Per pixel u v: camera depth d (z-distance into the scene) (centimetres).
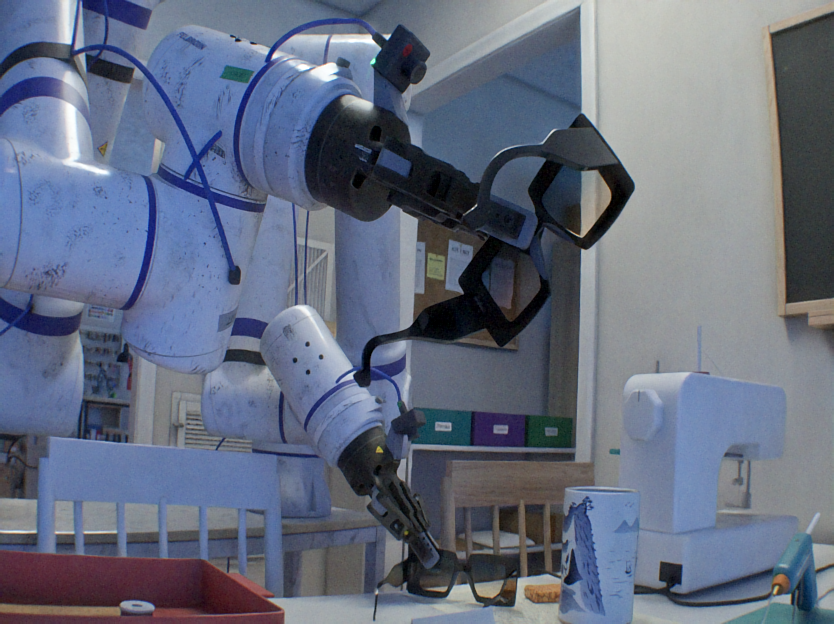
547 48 241.2
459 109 370.5
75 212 50.1
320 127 52.4
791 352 147.8
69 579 66.5
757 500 149.9
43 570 64.9
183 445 273.3
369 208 54.1
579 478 154.6
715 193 169.1
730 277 163.3
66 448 93.9
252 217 60.4
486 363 367.6
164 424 271.5
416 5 296.5
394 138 47.2
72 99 56.5
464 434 309.5
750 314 157.7
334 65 56.5
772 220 155.1
